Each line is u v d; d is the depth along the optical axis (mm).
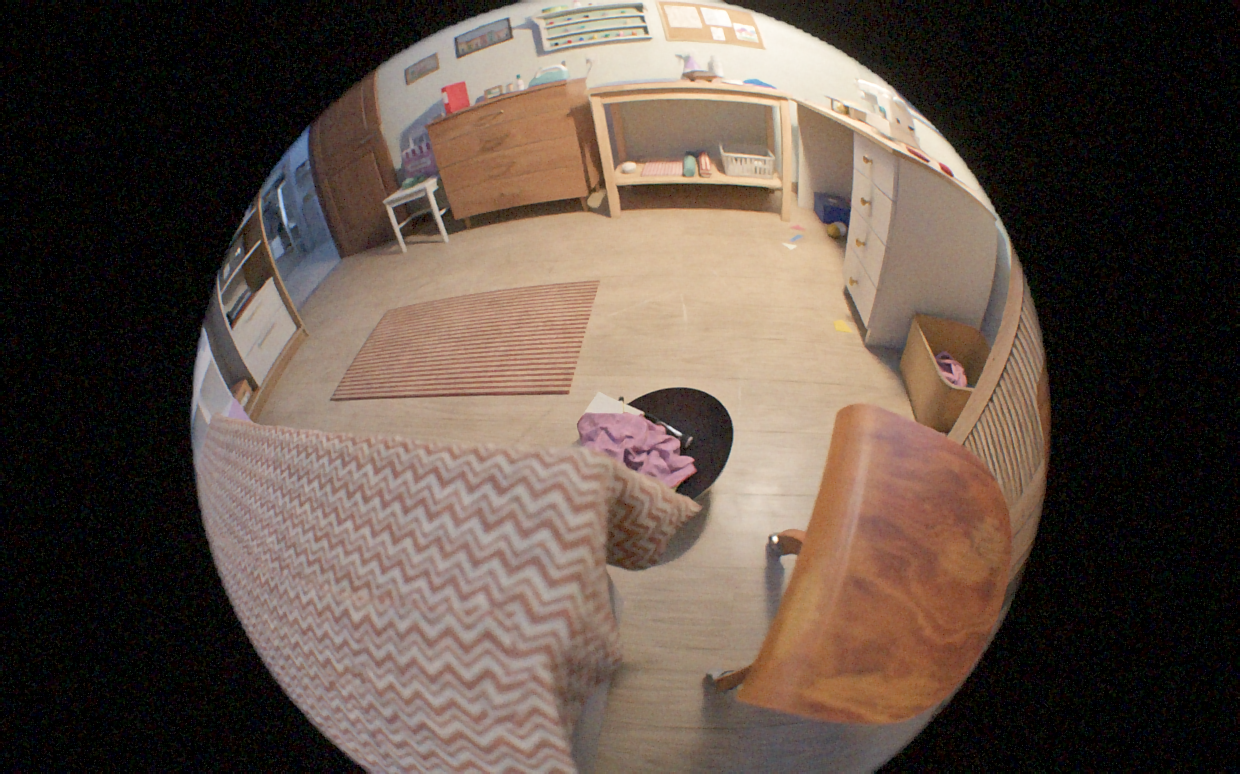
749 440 1048
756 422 1080
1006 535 305
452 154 1773
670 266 1614
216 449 537
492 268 1841
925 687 233
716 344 1286
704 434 1003
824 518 416
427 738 215
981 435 636
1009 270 618
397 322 1691
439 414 1264
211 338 1167
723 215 1907
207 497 439
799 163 1728
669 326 1369
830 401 1086
